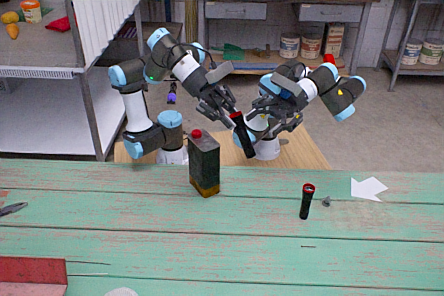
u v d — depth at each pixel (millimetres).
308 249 1094
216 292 979
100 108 2733
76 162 1392
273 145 1494
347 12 3024
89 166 1375
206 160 1161
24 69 1915
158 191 1276
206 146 1162
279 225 1165
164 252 1077
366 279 1018
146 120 1287
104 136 2455
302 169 1383
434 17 3615
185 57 960
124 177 1330
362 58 3874
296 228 1157
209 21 3707
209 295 972
